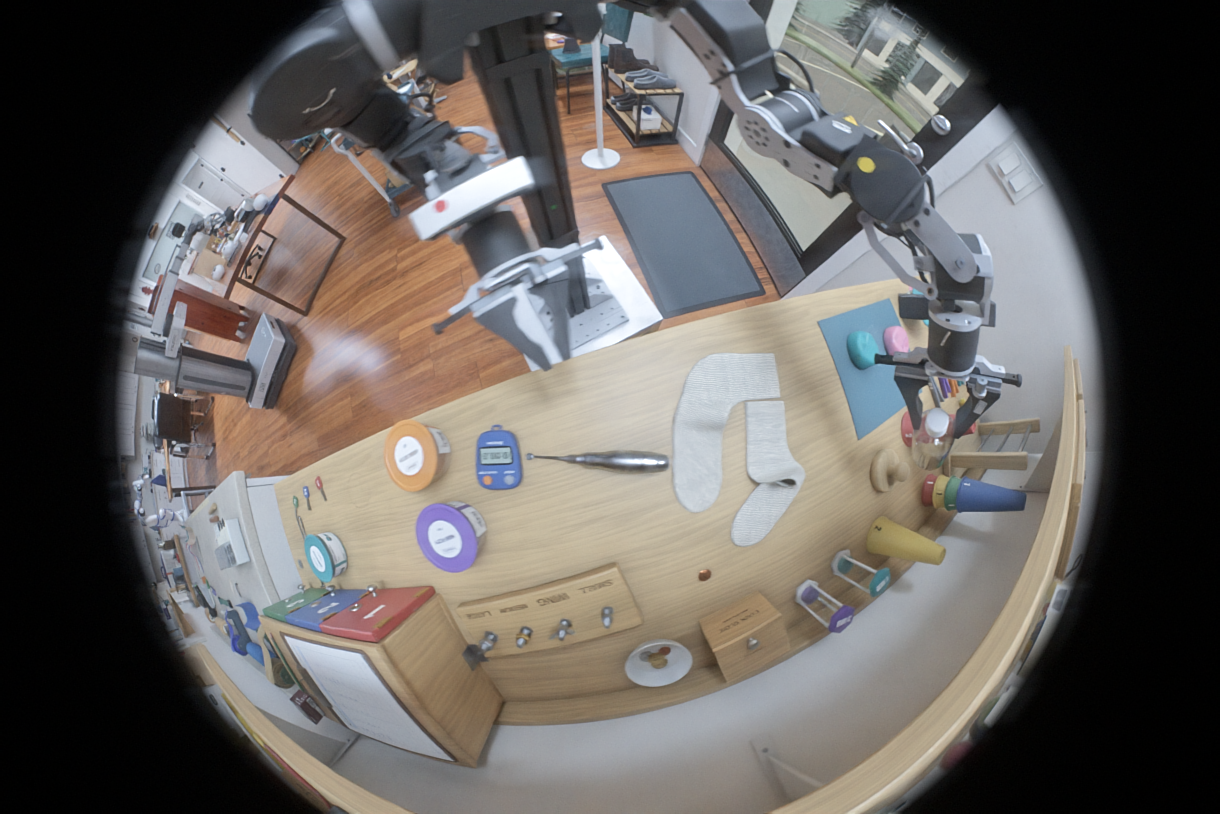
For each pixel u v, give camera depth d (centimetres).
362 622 21.3
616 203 125.8
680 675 30.5
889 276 57.4
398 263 125.0
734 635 27.3
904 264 49.7
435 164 12.9
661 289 120.9
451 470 35.8
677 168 129.3
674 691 29.5
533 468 35.9
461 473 35.8
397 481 30.6
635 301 71.8
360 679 16.3
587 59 92.3
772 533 34.8
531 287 23.4
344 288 124.7
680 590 34.2
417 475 30.8
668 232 123.9
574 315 70.5
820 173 14.9
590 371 36.9
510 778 15.7
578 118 135.3
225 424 117.5
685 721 23.9
